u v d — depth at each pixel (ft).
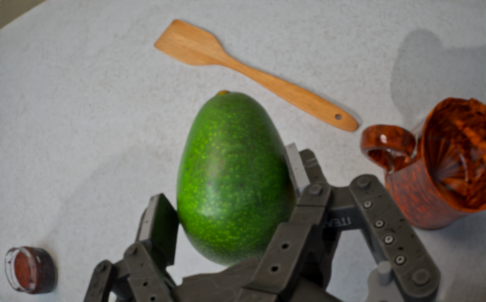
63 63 1.616
